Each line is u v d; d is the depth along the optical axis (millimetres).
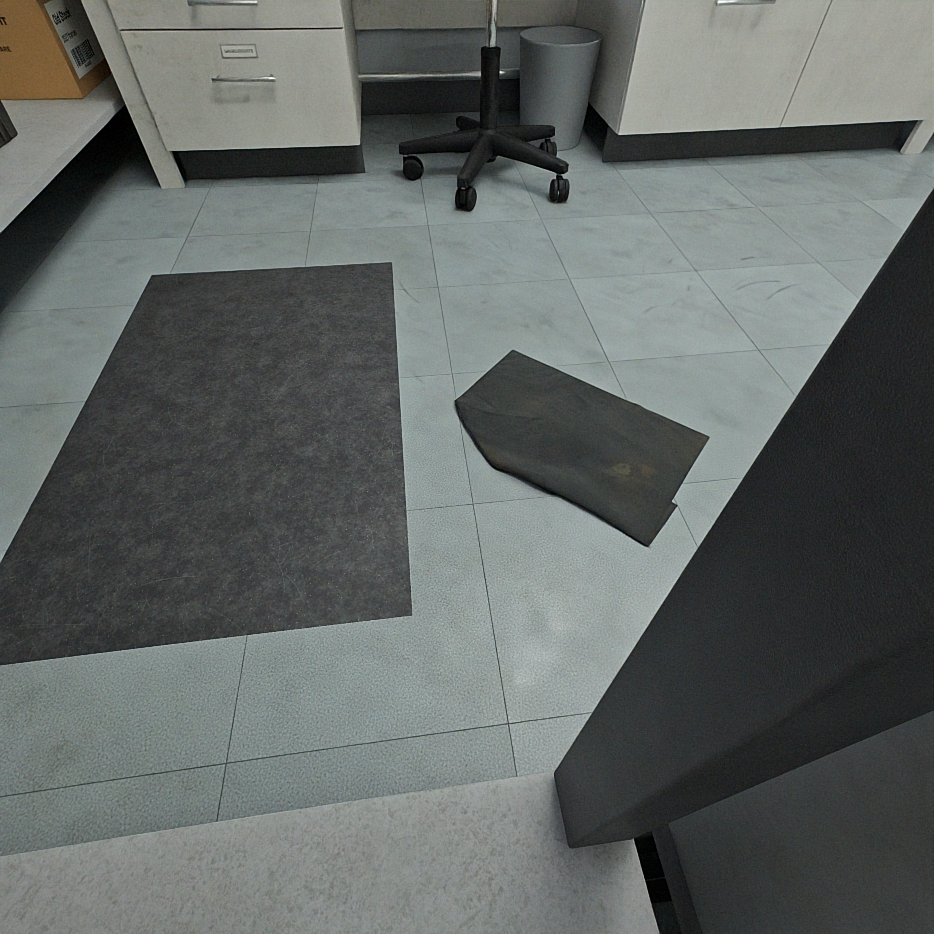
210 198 1468
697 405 924
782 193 1509
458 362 1000
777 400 933
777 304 1135
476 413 896
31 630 641
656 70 1423
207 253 1266
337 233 1339
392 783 544
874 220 1397
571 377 970
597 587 691
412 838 311
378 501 771
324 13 1251
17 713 588
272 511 758
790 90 1503
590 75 1591
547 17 1778
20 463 827
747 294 1161
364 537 730
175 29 1252
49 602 665
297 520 748
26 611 657
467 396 933
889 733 198
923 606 70
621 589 690
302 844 309
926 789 185
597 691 605
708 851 350
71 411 904
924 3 1393
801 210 1437
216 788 541
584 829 266
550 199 1480
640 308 1123
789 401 932
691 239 1328
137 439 850
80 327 1064
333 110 1398
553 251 1285
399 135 1811
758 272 1223
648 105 1484
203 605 662
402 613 665
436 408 915
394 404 918
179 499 771
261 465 815
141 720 583
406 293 1157
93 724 580
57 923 287
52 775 549
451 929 285
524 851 307
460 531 748
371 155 1689
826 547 85
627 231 1355
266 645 638
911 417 69
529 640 644
